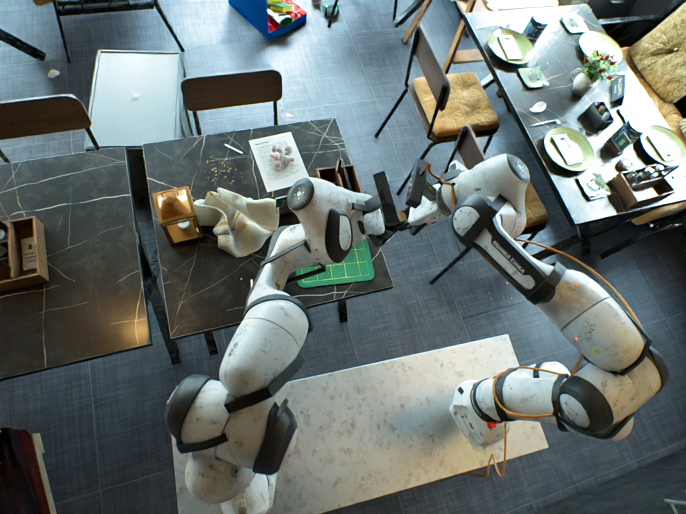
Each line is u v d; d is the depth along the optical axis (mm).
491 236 843
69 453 1828
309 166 1670
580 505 1782
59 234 1431
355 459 1329
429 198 1046
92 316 1346
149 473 1842
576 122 1964
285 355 694
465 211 865
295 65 2840
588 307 779
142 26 2789
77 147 2389
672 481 1717
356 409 1387
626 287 2538
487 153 2780
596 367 817
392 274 2359
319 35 2976
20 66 2542
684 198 1881
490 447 1390
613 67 1872
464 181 966
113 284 1393
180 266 1447
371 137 2698
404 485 1320
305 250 889
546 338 2341
